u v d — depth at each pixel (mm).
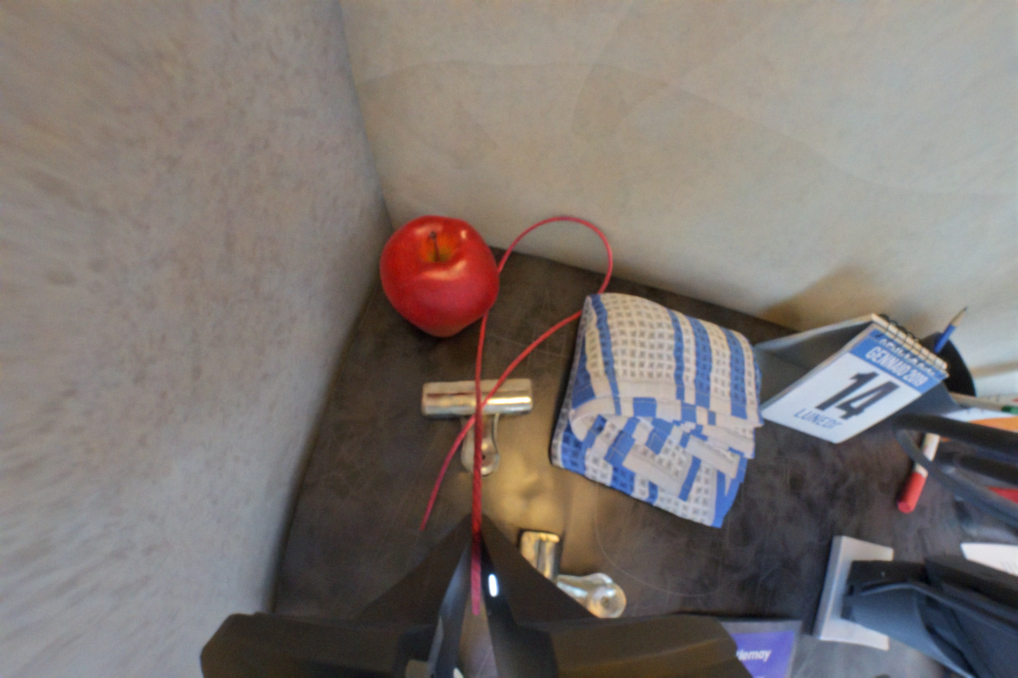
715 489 221
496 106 172
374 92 169
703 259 253
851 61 102
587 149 188
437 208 256
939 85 100
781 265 237
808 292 256
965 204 137
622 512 223
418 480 212
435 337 248
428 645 51
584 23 124
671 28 118
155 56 63
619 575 208
